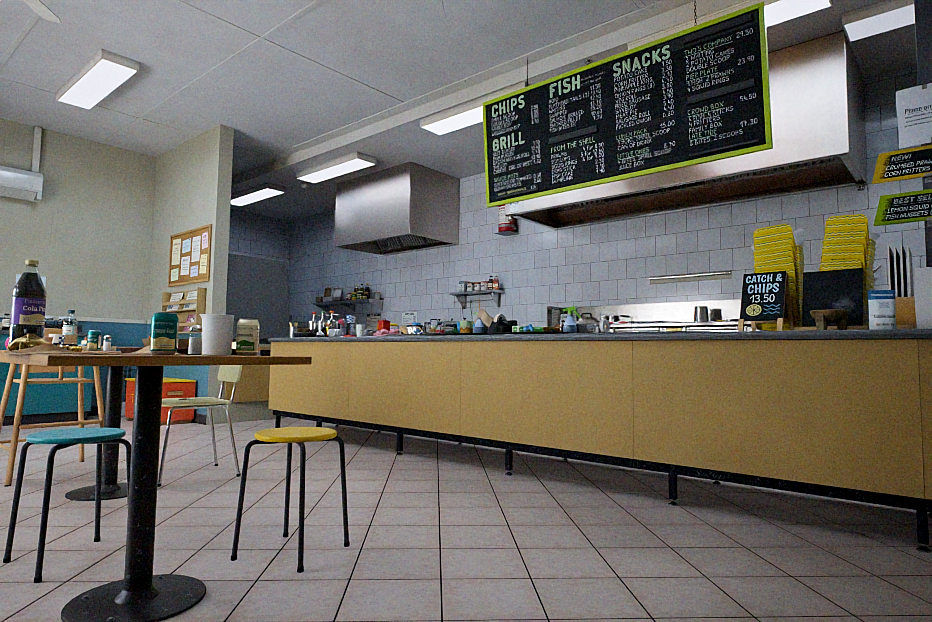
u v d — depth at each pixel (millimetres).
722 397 2777
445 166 7011
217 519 2601
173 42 4508
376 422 4397
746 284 2986
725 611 1731
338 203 7709
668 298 5593
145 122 6107
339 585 1885
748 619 1680
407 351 4226
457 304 7382
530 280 6667
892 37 4068
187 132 6357
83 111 5845
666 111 3844
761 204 5103
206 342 1759
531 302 6638
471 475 3611
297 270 9821
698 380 2856
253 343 1798
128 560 1727
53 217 6357
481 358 3766
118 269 6823
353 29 4293
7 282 6030
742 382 2723
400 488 3240
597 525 2587
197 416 5990
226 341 1779
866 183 4576
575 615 1691
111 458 3059
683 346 2915
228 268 6162
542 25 4208
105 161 6765
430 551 2219
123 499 2925
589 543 2339
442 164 6938
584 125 4244
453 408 3897
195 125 6171
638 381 3058
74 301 6474
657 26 4036
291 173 7369
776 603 1792
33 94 5467
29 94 5469
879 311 2440
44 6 3409
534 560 2138
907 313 2615
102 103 5648
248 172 7688
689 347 2895
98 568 2004
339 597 1793
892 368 2355
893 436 2338
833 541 2405
